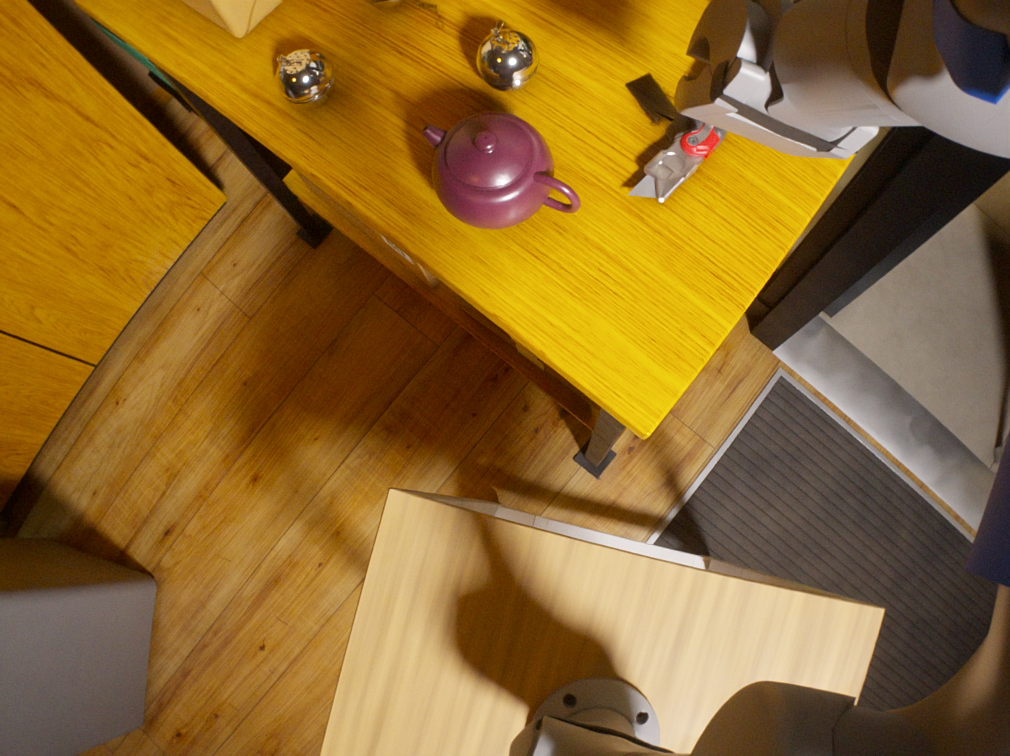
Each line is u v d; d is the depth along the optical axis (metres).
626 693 0.532
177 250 1.405
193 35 0.620
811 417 1.340
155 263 1.368
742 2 0.307
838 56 0.238
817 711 0.127
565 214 0.550
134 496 1.430
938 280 1.368
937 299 1.361
